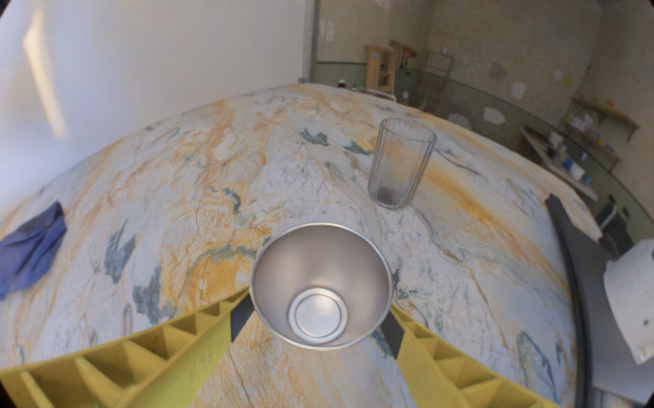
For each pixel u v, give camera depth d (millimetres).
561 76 1231
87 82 230
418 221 238
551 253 201
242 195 248
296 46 749
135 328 105
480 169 373
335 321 143
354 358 123
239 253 184
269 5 533
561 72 1205
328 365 118
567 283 157
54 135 199
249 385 99
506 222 249
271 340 128
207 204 229
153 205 216
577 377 61
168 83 434
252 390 97
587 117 921
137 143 356
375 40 1269
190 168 286
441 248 208
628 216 370
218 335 56
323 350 70
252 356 116
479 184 324
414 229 227
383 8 1117
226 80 594
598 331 69
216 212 221
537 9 979
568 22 780
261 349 121
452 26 1845
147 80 375
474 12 1547
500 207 277
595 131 773
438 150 413
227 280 161
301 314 146
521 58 1501
